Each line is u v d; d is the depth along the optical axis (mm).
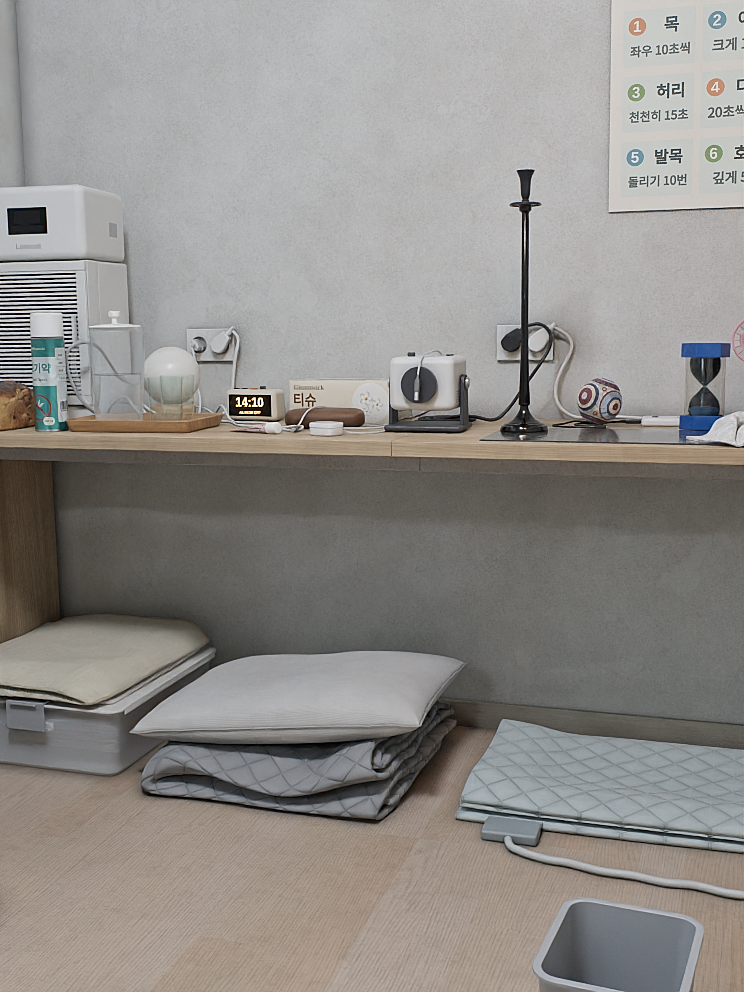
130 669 2405
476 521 2531
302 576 2680
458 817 2112
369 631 2648
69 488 2840
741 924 1734
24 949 1692
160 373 2488
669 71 2267
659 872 1902
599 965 1302
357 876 1904
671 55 2262
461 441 2006
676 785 2168
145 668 2440
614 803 2065
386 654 2391
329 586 2663
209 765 2201
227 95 2564
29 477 2737
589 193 2355
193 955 1671
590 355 2402
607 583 2462
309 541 2662
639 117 2297
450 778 2307
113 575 2838
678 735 2454
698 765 2257
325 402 2390
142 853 1997
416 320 2506
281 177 2553
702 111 2259
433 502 2555
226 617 2758
